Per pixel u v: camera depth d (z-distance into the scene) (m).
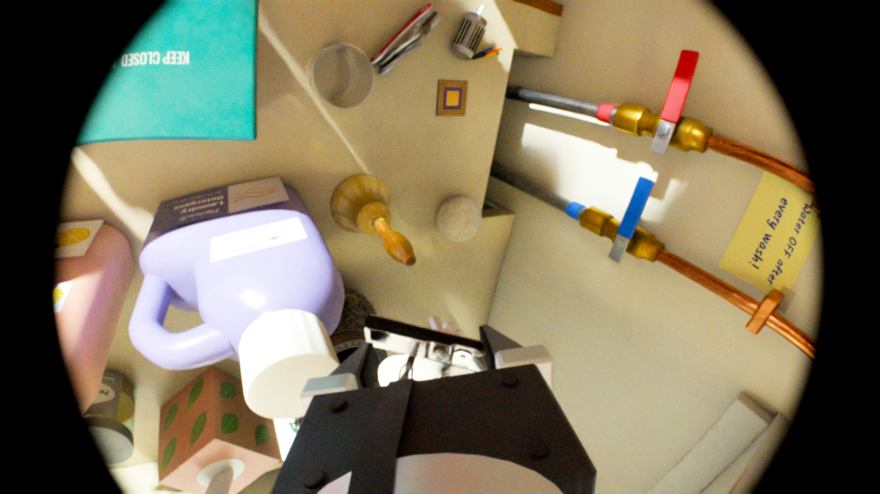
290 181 0.385
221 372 0.459
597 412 0.515
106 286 0.252
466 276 0.624
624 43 0.378
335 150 0.393
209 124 0.226
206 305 0.218
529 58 0.512
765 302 0.271
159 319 0.238
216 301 0.213
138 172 0.300
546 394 0.097
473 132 0.473
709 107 0.314
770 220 0.284
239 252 0.236
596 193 0.458
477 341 0.161
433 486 0.056
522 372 0.109
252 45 0.214
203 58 0.202
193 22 0.187
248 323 0.211
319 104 0.358
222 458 0.383
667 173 0.370
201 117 0.221
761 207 0.289
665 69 0.344
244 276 0.220
